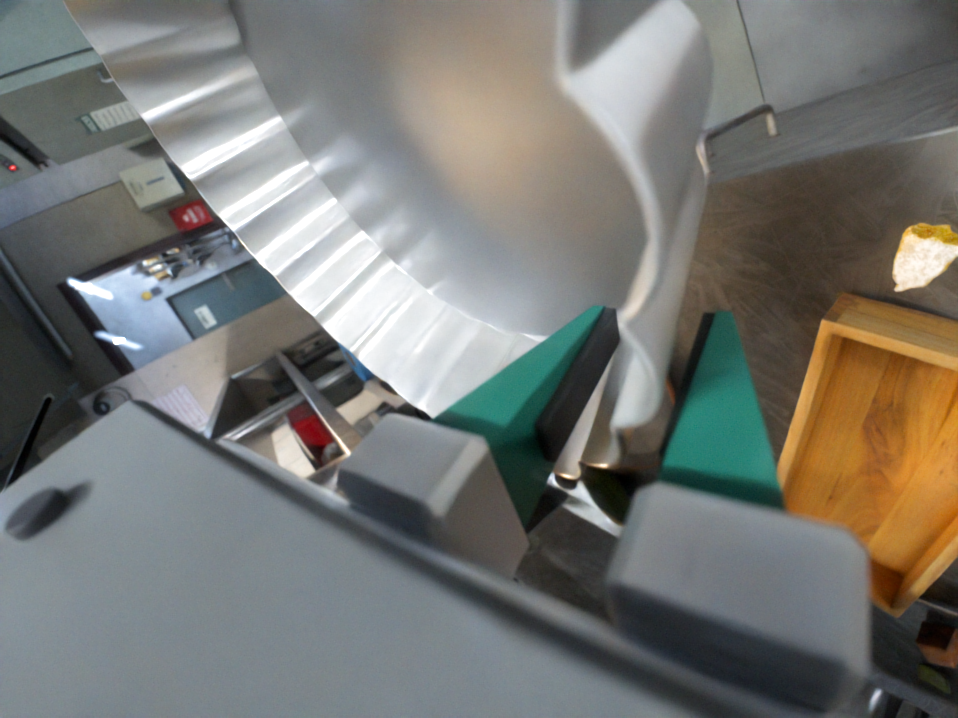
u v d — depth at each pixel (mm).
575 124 59
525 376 59
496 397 56
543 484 61
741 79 957
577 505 984
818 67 824
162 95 105
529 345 119
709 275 403
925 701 416
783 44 851
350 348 143
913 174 241
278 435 2878
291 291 145
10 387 1740
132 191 2840
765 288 365
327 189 141
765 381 415
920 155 233
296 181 135
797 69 857
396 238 130
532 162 70
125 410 55
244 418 2124
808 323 349
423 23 63
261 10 88
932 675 397
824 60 809
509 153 72
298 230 142
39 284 2692
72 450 50
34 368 2030
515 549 54
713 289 408
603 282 80
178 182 3031
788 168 299
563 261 84
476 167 81
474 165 81
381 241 140
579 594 1694
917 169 238
